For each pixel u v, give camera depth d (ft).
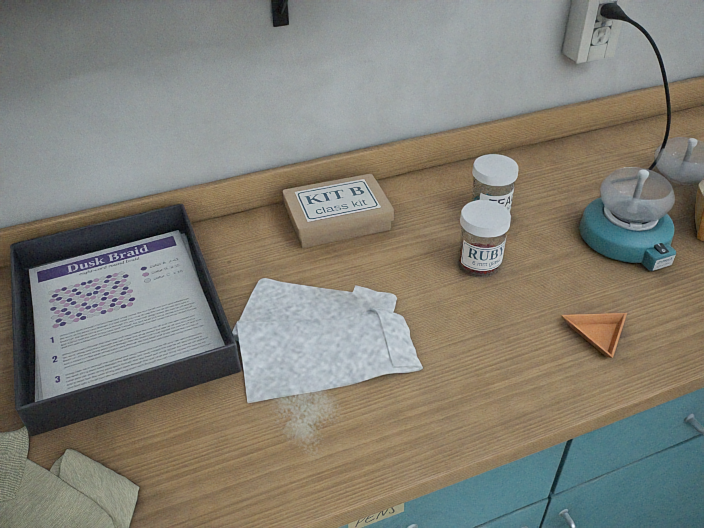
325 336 2.706
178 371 2.499
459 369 2.630
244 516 2.169
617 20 3.479
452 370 2.627
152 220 3.226
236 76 3.051
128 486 2.210
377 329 2.697
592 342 2.690
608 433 2.839
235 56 2.991
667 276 3.028
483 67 3.529
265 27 2.960
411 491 2.259
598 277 3.030
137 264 3.085
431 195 3.546
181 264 3.080
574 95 3.889
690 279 3.010
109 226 3.154
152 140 3.089
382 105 3.441
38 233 3.102
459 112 3.653
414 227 3.336
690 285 2.980
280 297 2.945
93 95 2.860
